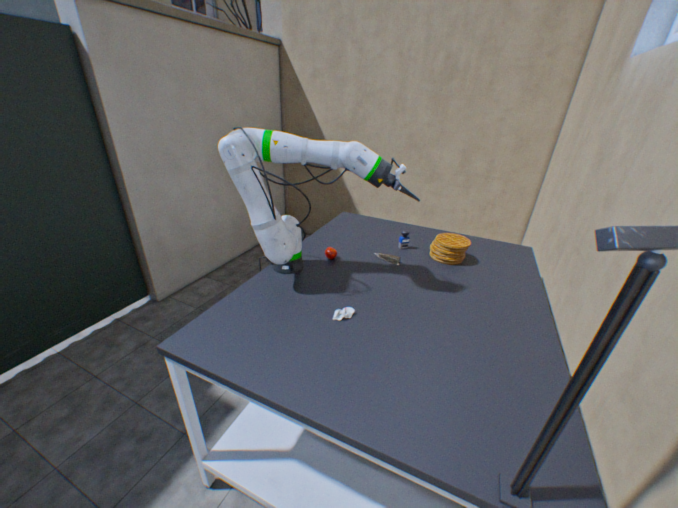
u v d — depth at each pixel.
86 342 2.162
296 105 3.378
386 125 3.043
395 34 2.700
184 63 2.320
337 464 1.295
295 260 1.431
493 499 0.646
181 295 2.709
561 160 2.188
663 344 0.725
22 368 1.939
